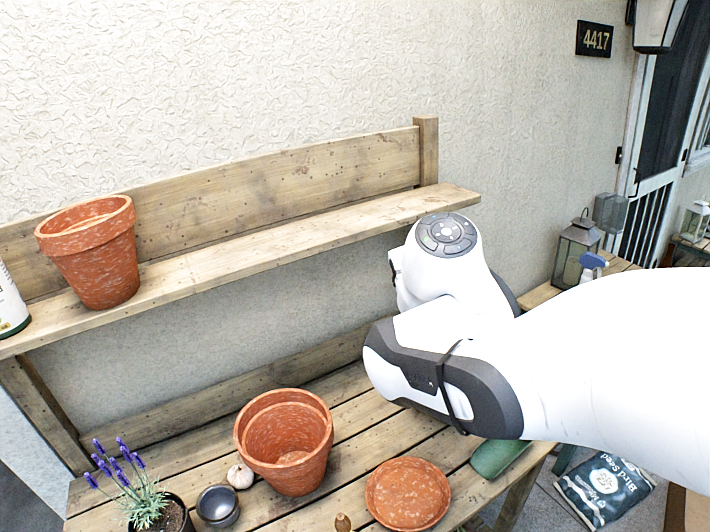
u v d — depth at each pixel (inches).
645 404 5.45
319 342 41.09
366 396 36.60
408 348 13.39
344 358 40.29
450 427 32.57
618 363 6.15
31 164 21.47
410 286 18.24
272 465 23.29
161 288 22.77
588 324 7.30
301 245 26.67
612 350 6.38
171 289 22.60
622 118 57.73
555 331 8.10
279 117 29.76
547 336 8.23
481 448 29.34
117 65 22.12
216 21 24.29
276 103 29.17
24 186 21.69
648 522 48.75
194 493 27.58
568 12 41.59
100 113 22.75
